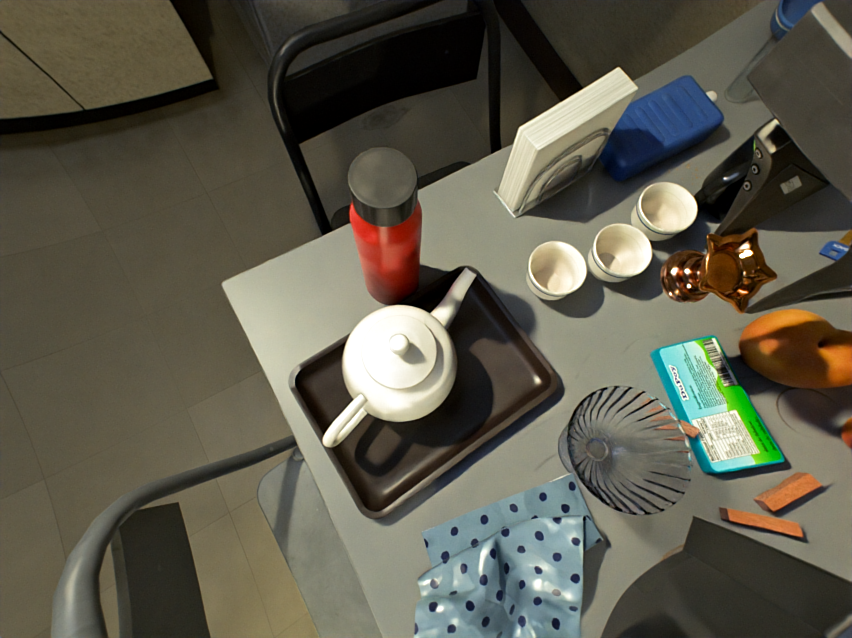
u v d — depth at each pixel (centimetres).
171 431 122.6
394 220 39.2
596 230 62.4
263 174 147.5
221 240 139.9
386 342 43.7
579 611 48.0
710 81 70.3
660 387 56.2
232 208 143.3
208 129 151.3
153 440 121.8
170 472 119.7
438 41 74.5
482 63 165.3
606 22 134.1
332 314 57.0
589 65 145.0
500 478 52.0
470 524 50.3
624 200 64.0
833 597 36.0
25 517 116.6
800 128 24.7
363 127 154.9
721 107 69.1
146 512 53.9
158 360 128.1
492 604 45.1
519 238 61.6
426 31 72.2
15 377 125.6
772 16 70.7
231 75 157.9
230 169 147.4
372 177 37.8
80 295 132.6
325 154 151.0
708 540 47.4
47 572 113.6
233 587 112.8
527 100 161.5
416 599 48.1
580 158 60.7
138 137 148.7
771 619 37.3
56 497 117.7
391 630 47.2
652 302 59.6
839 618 35.3
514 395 54.7
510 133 157.1
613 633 46.0
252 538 115.9
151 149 147.8
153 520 54.5
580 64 147.9
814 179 34.1
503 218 62.4
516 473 52.3
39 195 140.8
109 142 147.5
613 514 51.6
